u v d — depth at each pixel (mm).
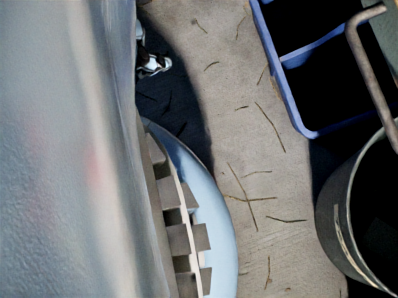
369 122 1515
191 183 1242
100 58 115
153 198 426
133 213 114
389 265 1484
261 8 1518
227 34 1516
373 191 1434
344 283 1479
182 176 1241
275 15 1521
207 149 1490
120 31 140
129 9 155
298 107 1486
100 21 121
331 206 1302
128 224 109
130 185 117
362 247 1484
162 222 425
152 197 426
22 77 86
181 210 819
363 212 1491
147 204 137
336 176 1341
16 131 83
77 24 106
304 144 1502
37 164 85
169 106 1494
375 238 1409
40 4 94
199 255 1206
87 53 107
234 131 1497
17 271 78
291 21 1502
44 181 86
